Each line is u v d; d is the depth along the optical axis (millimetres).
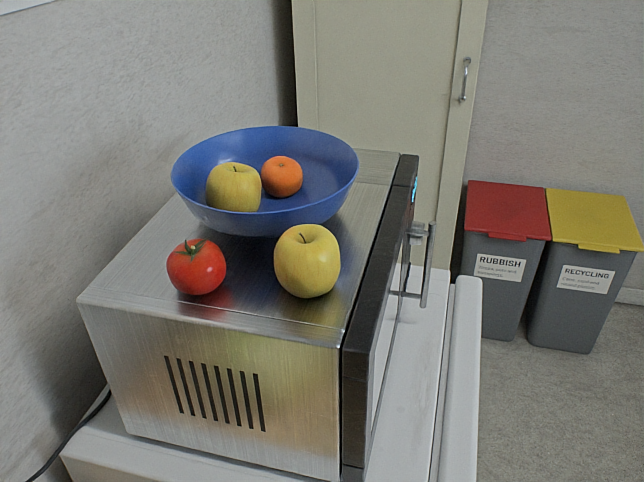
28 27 669
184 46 1046
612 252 1662
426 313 966
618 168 1910
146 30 916
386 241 691
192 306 595
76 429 774
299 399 607
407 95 1464
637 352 1988
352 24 1394
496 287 1903
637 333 2067
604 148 1883
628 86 1748
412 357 881
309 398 601
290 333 557
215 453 725
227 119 1286
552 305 1886
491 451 1670
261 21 1411
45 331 772
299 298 602
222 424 679
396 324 884
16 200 688
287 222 630
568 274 1791
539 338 1993
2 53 637
